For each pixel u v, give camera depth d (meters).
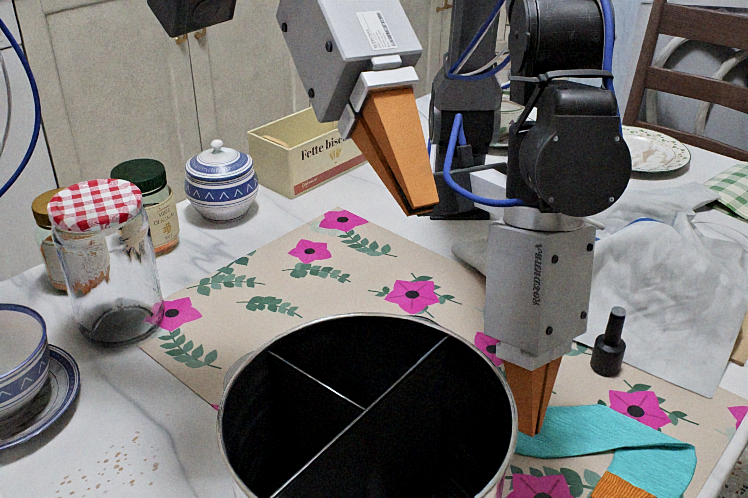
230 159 0.880
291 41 0.454
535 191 0.446
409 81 0.404
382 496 0.461
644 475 0.577
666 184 1.014
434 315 0.755
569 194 0.425
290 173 0.942
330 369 0.487
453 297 0.782
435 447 0.505
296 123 1.032
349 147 1.012
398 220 0.922
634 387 0.666
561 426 0.622
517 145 0.485
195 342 0.715
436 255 0.850
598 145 0.417
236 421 0.427
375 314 0.467
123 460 0.591
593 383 0.671
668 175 1.037
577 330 0.530
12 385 0.575
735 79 1.666
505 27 2.990
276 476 0.505
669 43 1.613
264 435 0.473
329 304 0.769
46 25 1.644
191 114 2.057
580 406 0.642
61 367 0.665
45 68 1.680
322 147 0.969
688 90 1.495
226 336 0.723
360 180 1.013
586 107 0.411
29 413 0.626
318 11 0.407
